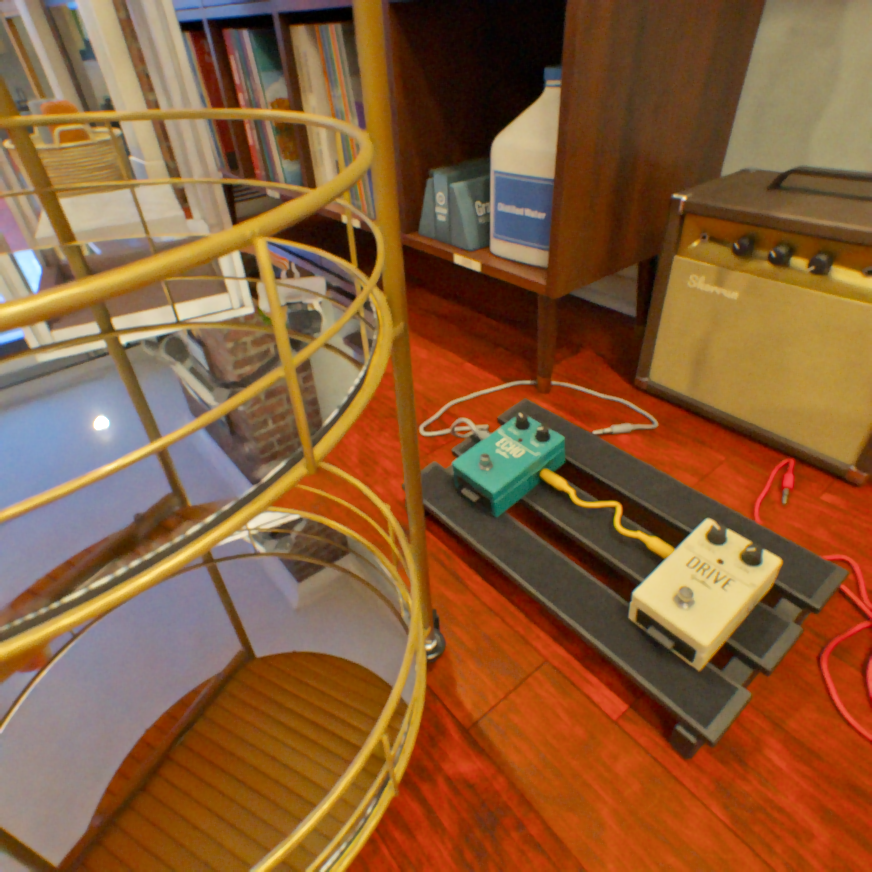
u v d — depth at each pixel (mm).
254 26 1314
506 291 1311
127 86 1909
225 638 494
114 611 524
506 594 636
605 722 516
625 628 532
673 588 505
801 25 802
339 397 237
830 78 800
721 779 474
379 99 264
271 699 447
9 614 157
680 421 874
